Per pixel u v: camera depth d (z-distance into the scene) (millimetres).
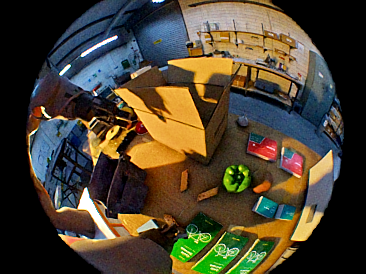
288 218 115
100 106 156
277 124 1342
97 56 2292
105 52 2505
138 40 2734
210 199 299
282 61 1051
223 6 694
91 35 1051
